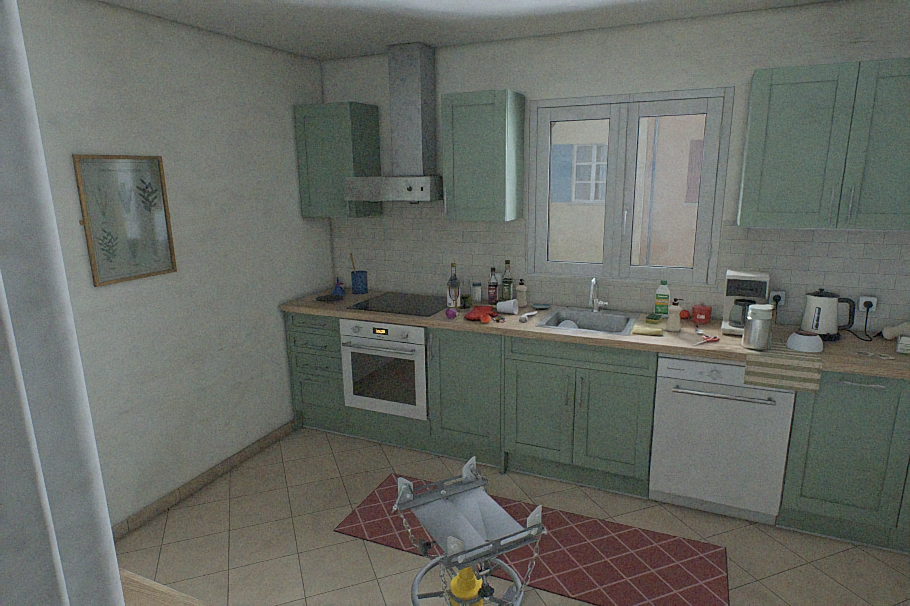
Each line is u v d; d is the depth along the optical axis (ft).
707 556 8.487
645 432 9.532
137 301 9.121
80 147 8.102
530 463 10.827
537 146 11.165
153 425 9.586
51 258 0.213
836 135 8.233
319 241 13.254
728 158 9.822
